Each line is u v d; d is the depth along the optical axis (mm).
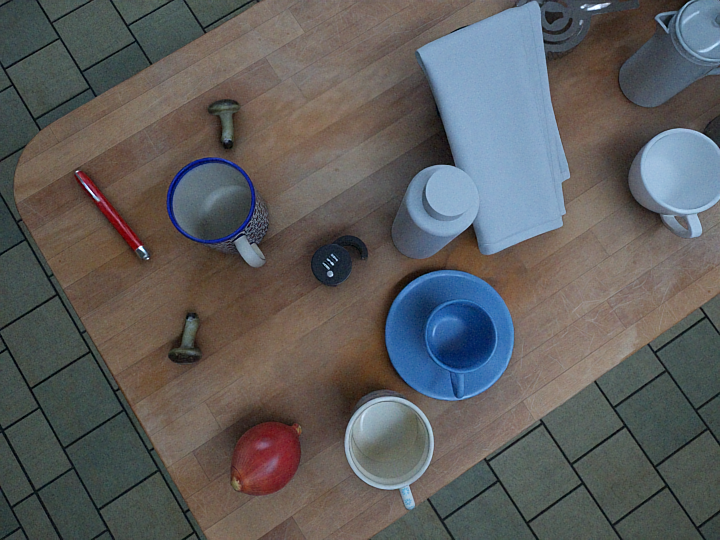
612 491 1352
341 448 532
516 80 465
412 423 523
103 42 1503
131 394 536
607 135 582
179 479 525
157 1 1523
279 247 560
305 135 577
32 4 1516
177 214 481
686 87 542
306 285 554
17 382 1369
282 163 572
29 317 1392
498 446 535
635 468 1361
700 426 1378
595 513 1344
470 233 565
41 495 1331
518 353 548
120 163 570
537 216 512
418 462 457
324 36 594
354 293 554
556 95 588
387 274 557
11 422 1355
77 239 558
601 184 574
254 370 541
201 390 538
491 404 540
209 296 551
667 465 1363
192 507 522
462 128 470
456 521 1336
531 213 511
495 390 542
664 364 1399
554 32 598
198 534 1323
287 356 544
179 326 546
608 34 599
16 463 1341
